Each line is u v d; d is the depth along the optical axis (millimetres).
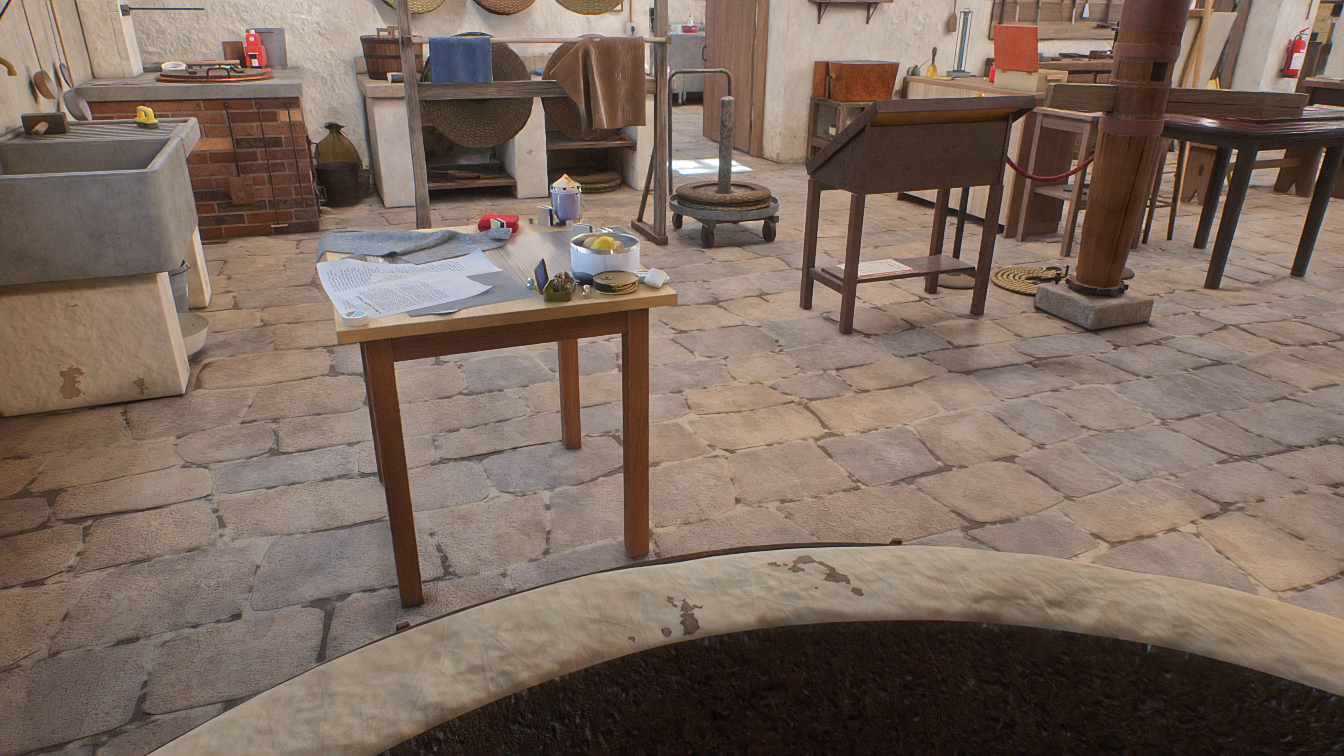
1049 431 2960
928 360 3540
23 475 2596
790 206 6117
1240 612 1139
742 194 5156
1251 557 2300
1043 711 1109
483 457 2743
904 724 1117
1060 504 2538
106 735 1700
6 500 2468
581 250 2019
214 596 2089
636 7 6737
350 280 1996
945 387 3288
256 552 2258
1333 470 2743
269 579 2152
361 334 1726
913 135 3545
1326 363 3568
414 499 2502
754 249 5056
